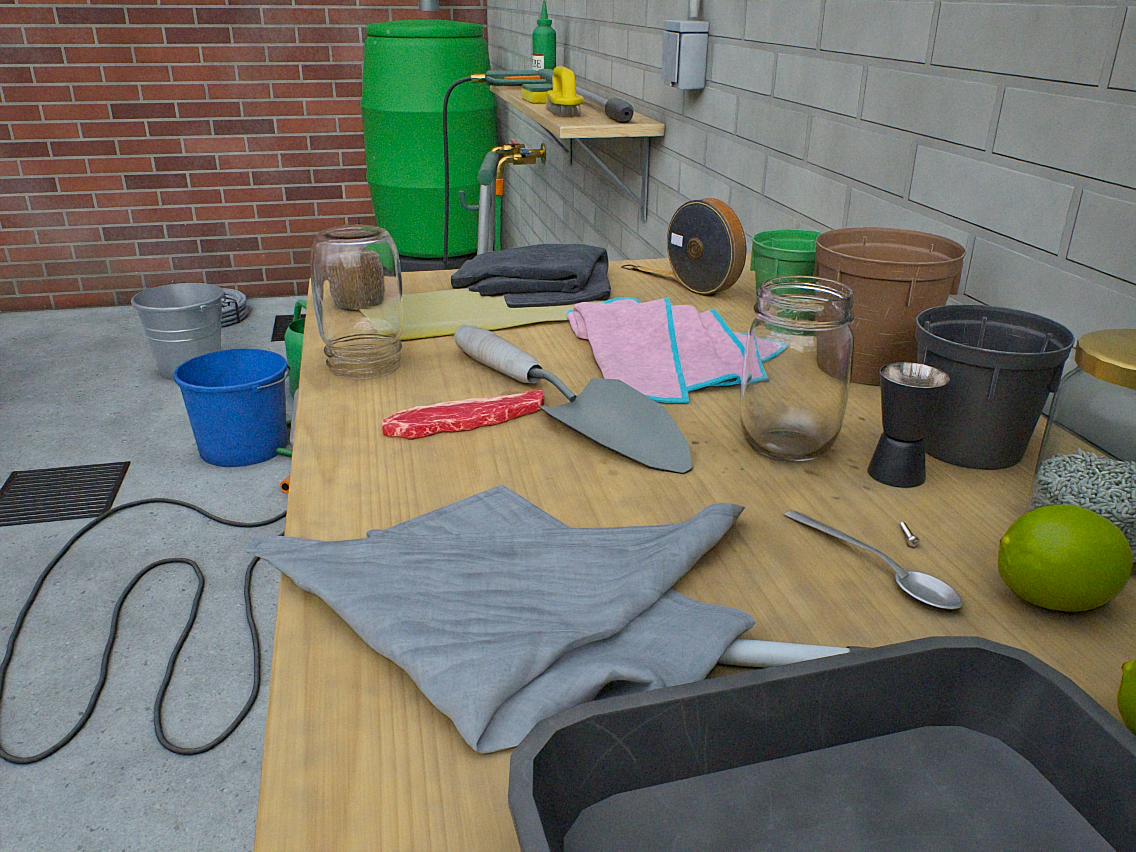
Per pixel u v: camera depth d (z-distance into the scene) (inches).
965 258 35.11
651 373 33.44
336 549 22.47
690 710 15.95
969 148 34.32
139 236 147.13
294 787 16.31
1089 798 15.40
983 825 15.49
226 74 140.16
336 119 146.24
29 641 73.73
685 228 42.14
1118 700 16.95
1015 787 16.23
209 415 97.48
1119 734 15.18
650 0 68.03
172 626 75.59
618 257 82.67
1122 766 14.94
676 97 64.45
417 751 17.10
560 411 30.57
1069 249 29.91
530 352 35.86
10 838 56.72
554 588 21.39
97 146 140.43
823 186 45.29
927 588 21.76
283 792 16.21
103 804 59.13
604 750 15.63
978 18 33.21
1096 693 18.65
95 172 141.87
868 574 22.39
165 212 146.48
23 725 65.37
